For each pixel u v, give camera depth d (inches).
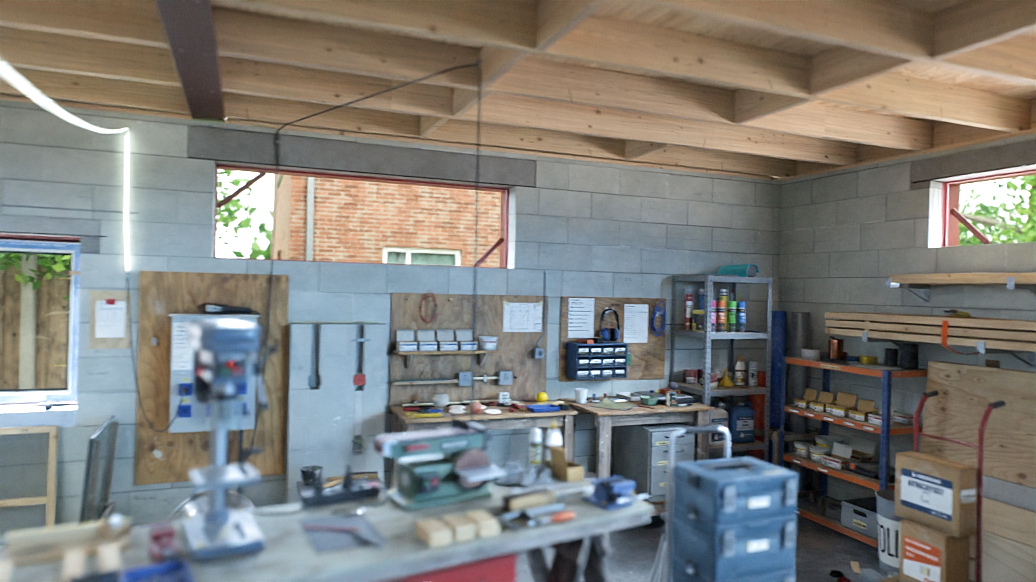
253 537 80.74
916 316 161.64
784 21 99.74
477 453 101.35
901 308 184.00
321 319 171.67
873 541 170.35
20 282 235.01
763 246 223.95
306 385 166.69
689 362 213.53
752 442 203.60
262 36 118.35
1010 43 118.53
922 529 135.57
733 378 217.92
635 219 205.62
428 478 96.91
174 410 153.50
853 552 171.97
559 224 196.18
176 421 153.67
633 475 188.14
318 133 170.90
